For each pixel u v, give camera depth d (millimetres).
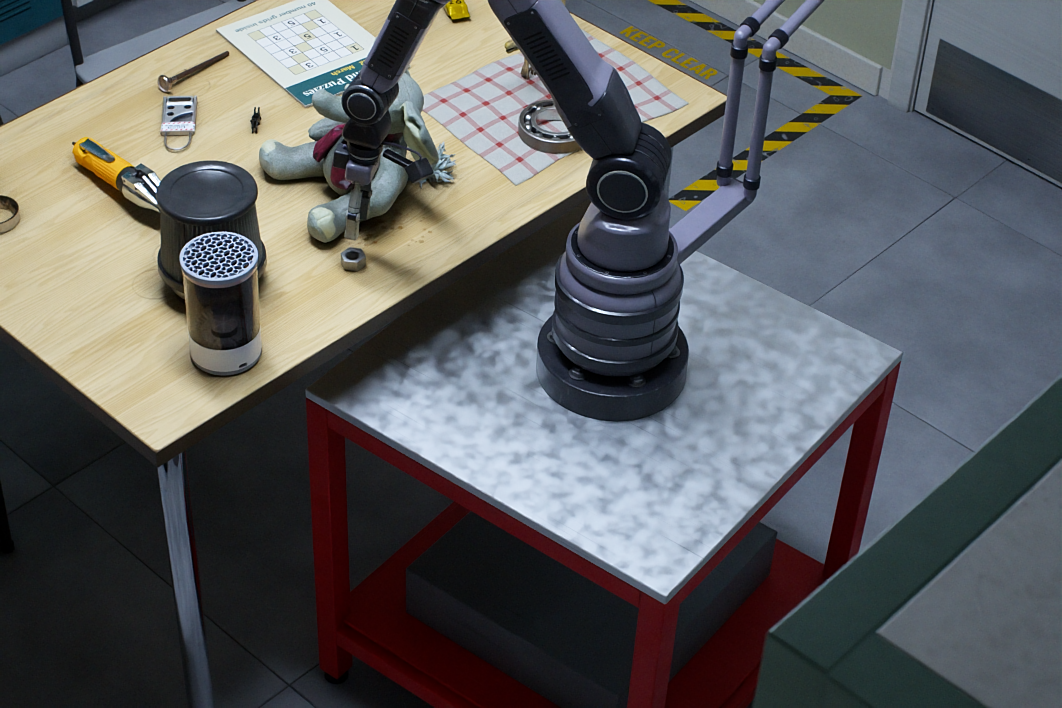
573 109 2465
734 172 4162
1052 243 4033
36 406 3570
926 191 4143
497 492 2600
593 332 2639
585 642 2890
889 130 4300
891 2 4243
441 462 2636
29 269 2711
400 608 3057
